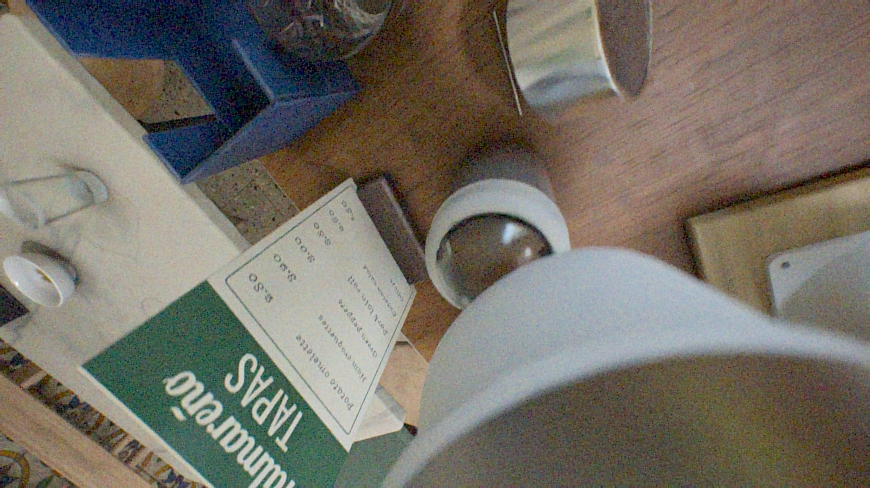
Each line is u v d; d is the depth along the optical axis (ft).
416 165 0.890
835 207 0.677
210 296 0.477
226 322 0.486
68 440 2.104
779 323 0.793
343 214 0.823
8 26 1.007
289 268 0.620
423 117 0.828
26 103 1.126
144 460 3.763
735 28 0.624
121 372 0.369
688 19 0.633
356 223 0.860
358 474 4.105
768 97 0.658
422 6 0.721
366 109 0.852
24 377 2.508
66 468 2.427
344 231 0.805
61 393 3.493
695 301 0.169
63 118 1.119
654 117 0.715
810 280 0.728
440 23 0.728
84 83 1.065
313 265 0.678
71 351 1.862
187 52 0.785
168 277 1.378
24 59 1.048
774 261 0.733
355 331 0.727
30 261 1.363
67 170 1.227
